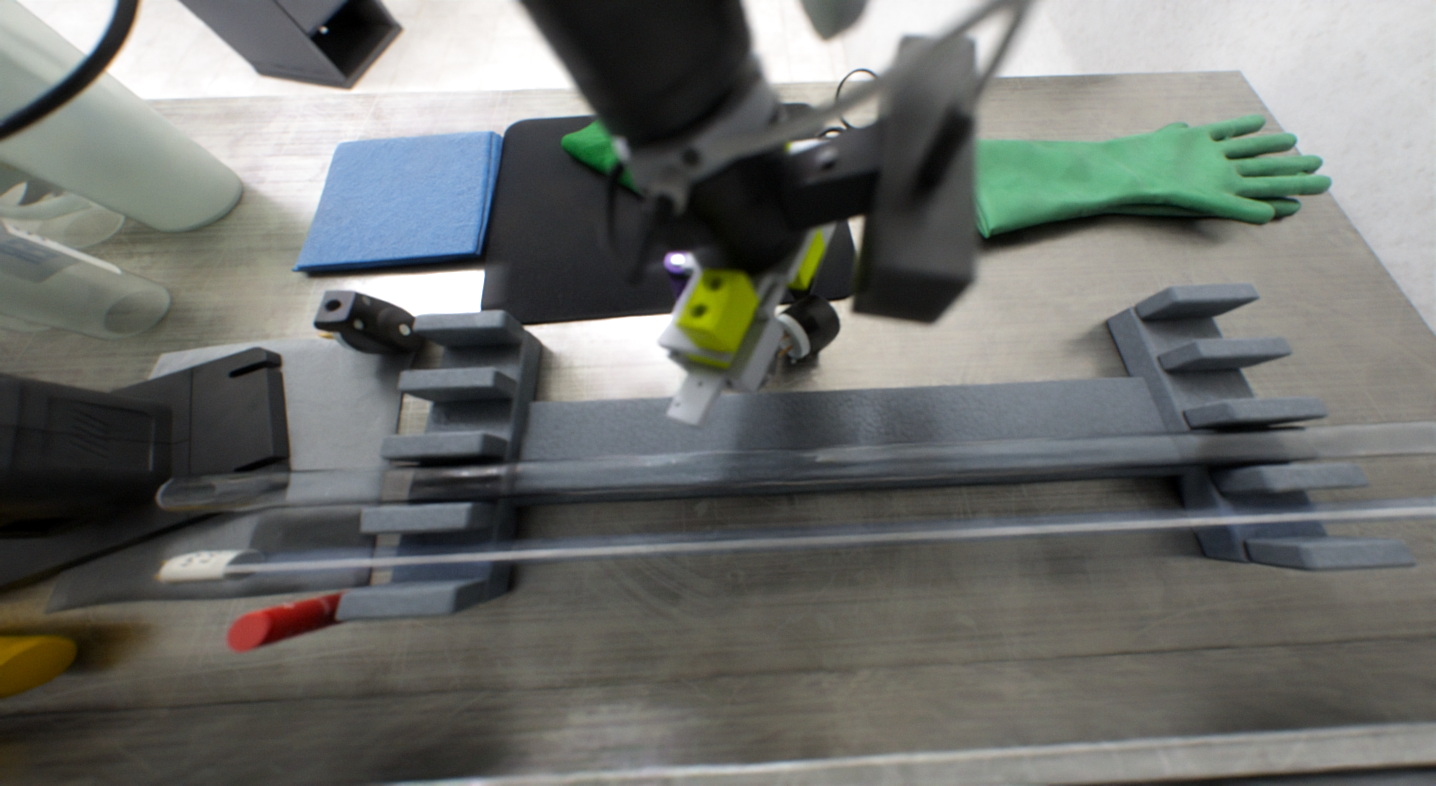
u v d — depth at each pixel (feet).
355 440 0.843
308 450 0.835
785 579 0.758
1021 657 0.715
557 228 1.034
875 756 0.462
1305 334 0.945
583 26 0.276
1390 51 1.046
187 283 0.983
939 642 0.722
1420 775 0.542
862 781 0.449
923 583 0.756
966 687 0.615
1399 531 0.792
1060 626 0.732
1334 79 1.144
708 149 0.362
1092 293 0.983
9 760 0.536
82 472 0.676
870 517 0.797
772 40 5.722
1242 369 0.913
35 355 0.914
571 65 0.310
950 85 0.408
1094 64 1.876
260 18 4.593
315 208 1.067
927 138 0.380
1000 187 1.004
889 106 0.407
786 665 0.709
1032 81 1.256
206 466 0.789
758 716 0.559
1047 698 0.571
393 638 0.721
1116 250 1.029
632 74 0.302
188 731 0.592
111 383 0.891
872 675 0.672
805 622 0.733
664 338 0.549
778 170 0.427
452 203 1.023
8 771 0.511
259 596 0.740
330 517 0.789
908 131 0.384
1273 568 0.767
